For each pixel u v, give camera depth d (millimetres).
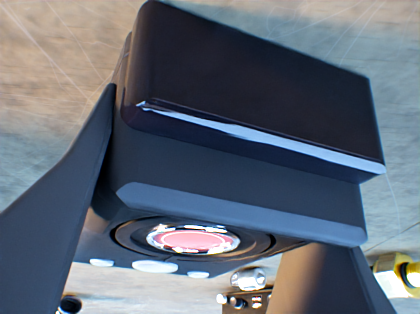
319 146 88
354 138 94
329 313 104
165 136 83
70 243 62
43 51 103
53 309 55
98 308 604
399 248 253
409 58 101
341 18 90
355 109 98
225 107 82
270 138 84
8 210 60
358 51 99
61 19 93
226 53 88
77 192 69
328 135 91
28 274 56
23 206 62
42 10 91
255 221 86
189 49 84
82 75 111
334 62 103
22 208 61
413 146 139
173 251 127
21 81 115
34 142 147
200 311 593
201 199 81
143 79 77
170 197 79
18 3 90
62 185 68
